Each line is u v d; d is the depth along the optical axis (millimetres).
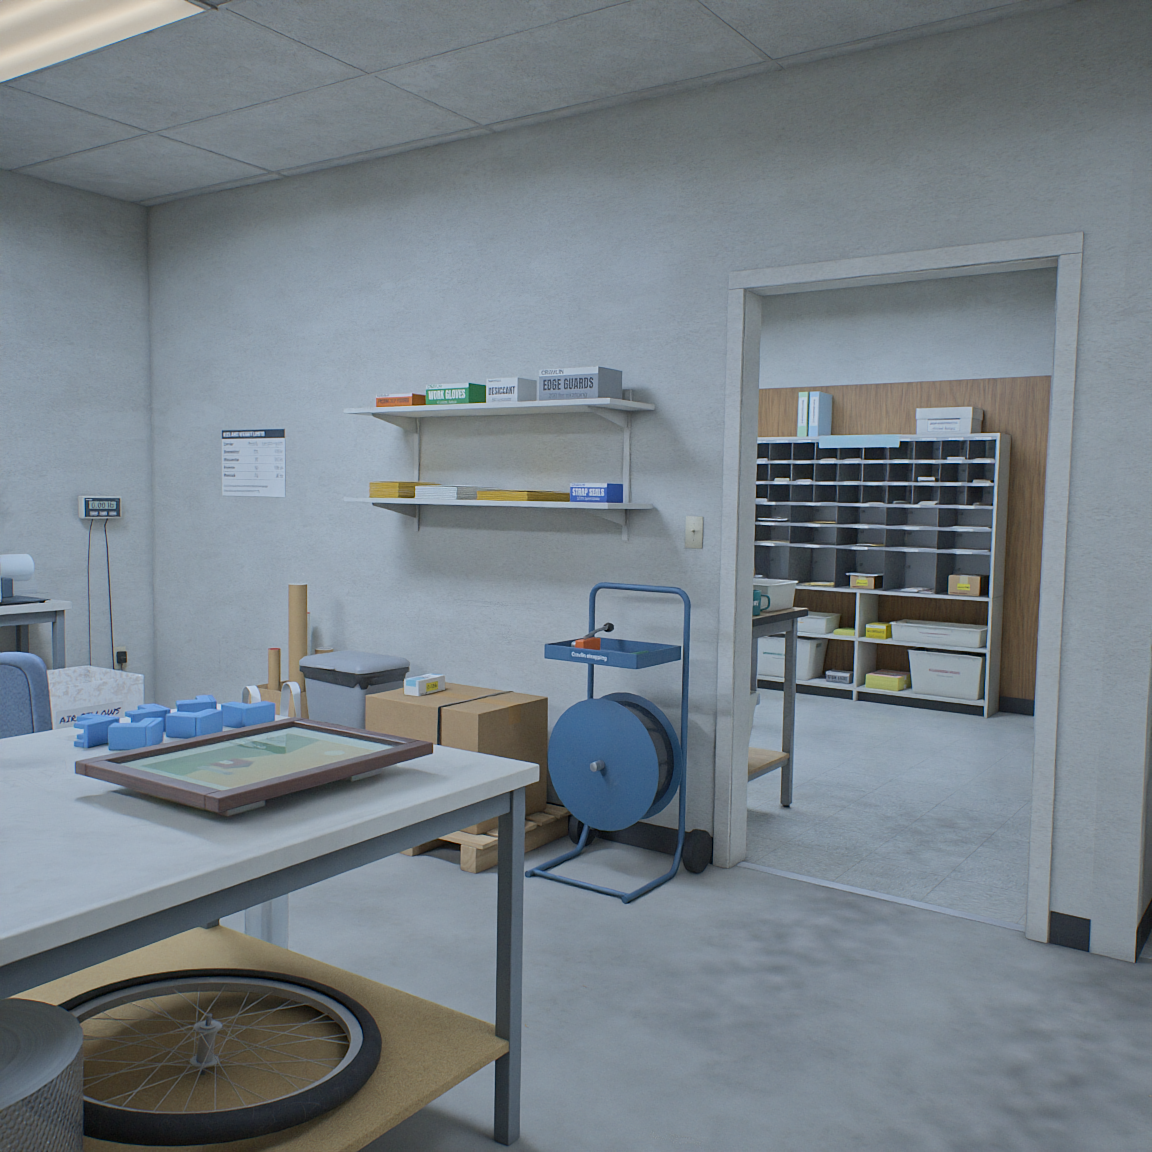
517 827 2225
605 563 4199
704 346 3913
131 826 1793
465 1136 2297
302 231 5038
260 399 5262
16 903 1460
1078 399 3236
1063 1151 2294
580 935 3338
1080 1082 2565
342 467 4975
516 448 4411
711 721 3976
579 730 3854
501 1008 2255
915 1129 2357
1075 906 3315
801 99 3665
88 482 5487
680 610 4024
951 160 3404
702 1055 2642
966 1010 2905
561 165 4217
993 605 6784
